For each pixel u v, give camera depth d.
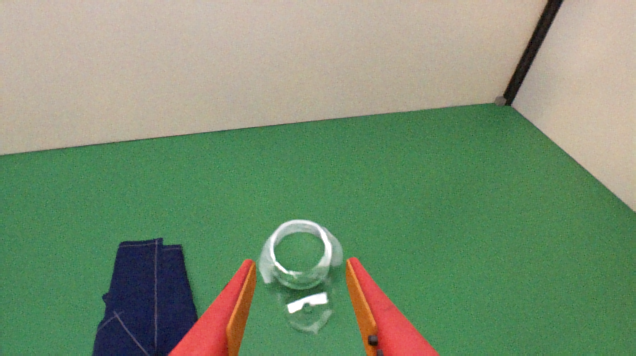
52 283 0.475
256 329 0.453
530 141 0.792
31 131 0.627
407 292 0.505
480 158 0.735
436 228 0.593
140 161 0.655
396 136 0.767
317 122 0.782
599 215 0.642
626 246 0.594
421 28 0.704
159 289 0.476
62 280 0.479
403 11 0.670
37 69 0.563
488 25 0.742
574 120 0.744
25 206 0.562
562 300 0.513
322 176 0.662
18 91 0.577
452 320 0.480
